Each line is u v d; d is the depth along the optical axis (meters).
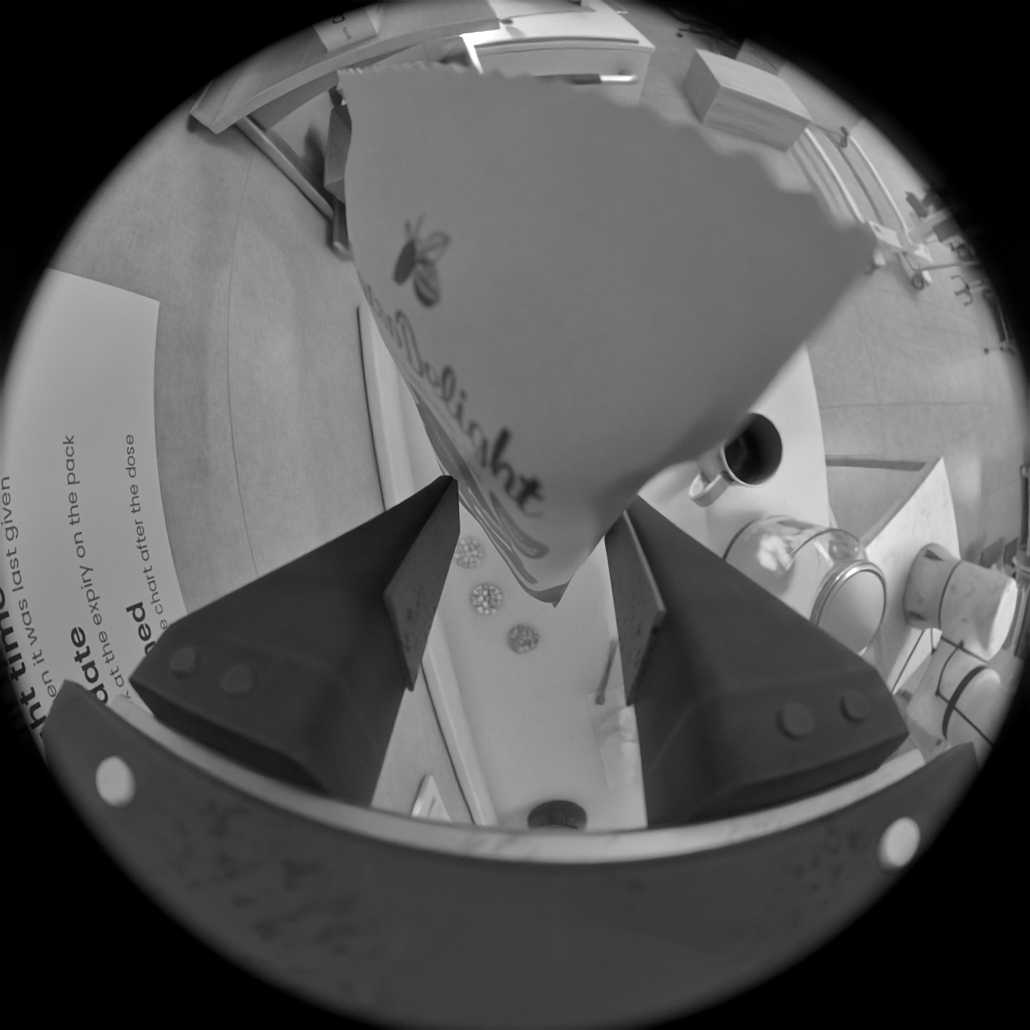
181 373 0.158
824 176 1.078
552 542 0.063
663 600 0.055
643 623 0.059
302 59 0.091
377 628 0.052
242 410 0.216
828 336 1.235
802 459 0.470
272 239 0.235
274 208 0.229
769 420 0.382
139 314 0.114
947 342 1.130
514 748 0.549
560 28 0.310
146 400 0.128
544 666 0.528
